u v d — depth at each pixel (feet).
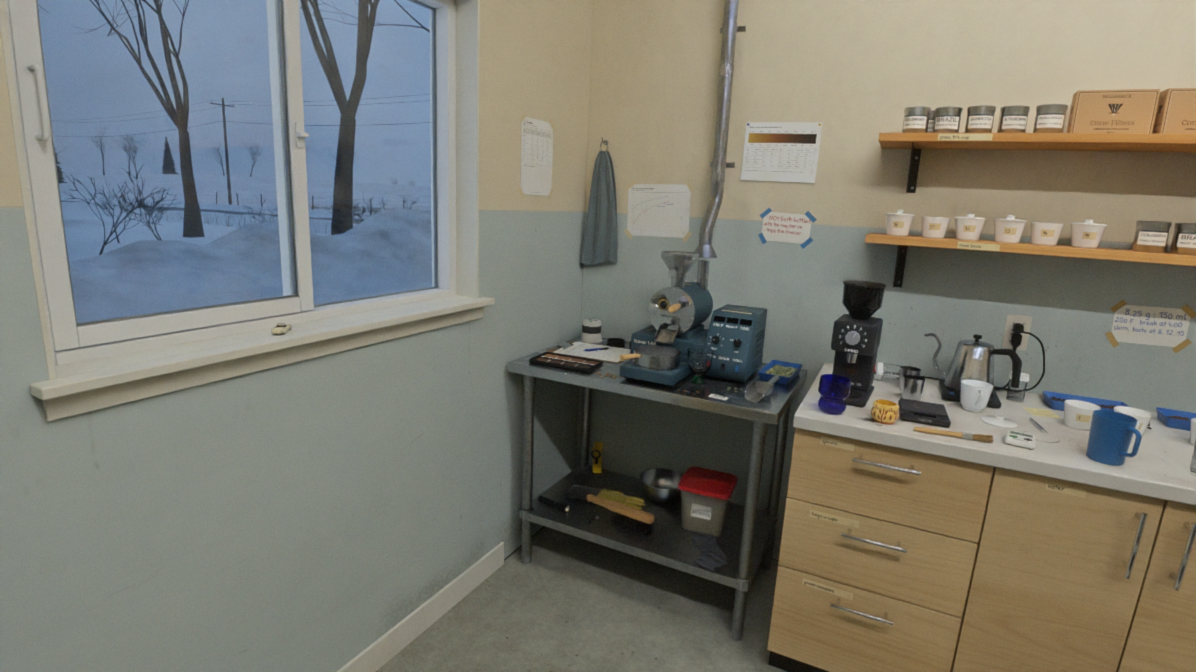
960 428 5.312
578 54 7.967
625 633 6.752
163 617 4.087
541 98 7.344
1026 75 6.069
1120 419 4.710
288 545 4.943
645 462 8.952
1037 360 6.447
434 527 6.620
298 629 5.139
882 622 5.385
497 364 7.280
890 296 7.029
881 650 5.570
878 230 6.970
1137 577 4.535
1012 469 4.751
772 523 7.760
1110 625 4.671
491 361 7.162
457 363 6.601
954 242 5.900
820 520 5.637
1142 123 5.384
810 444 5.562
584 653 6.420
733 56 7.233
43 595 3.435
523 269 7.503
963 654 5.233
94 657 3.720
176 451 4.035
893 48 6.583
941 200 6.620
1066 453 4.818
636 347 6.996
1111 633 4.676
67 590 3.545
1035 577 4.870
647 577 7.802
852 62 6.796
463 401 6.785
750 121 7.430
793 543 5.799
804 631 5.897
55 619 3.504
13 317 3.160
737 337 6.866
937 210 6.655
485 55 6.316
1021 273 6.384
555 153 7.797
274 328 4.633
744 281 7.806
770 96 7.271
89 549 3.628
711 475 7.680
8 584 3.277
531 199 7.451
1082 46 5.815
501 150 6.783
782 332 7.689
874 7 6.598
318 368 4.987
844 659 5.753
